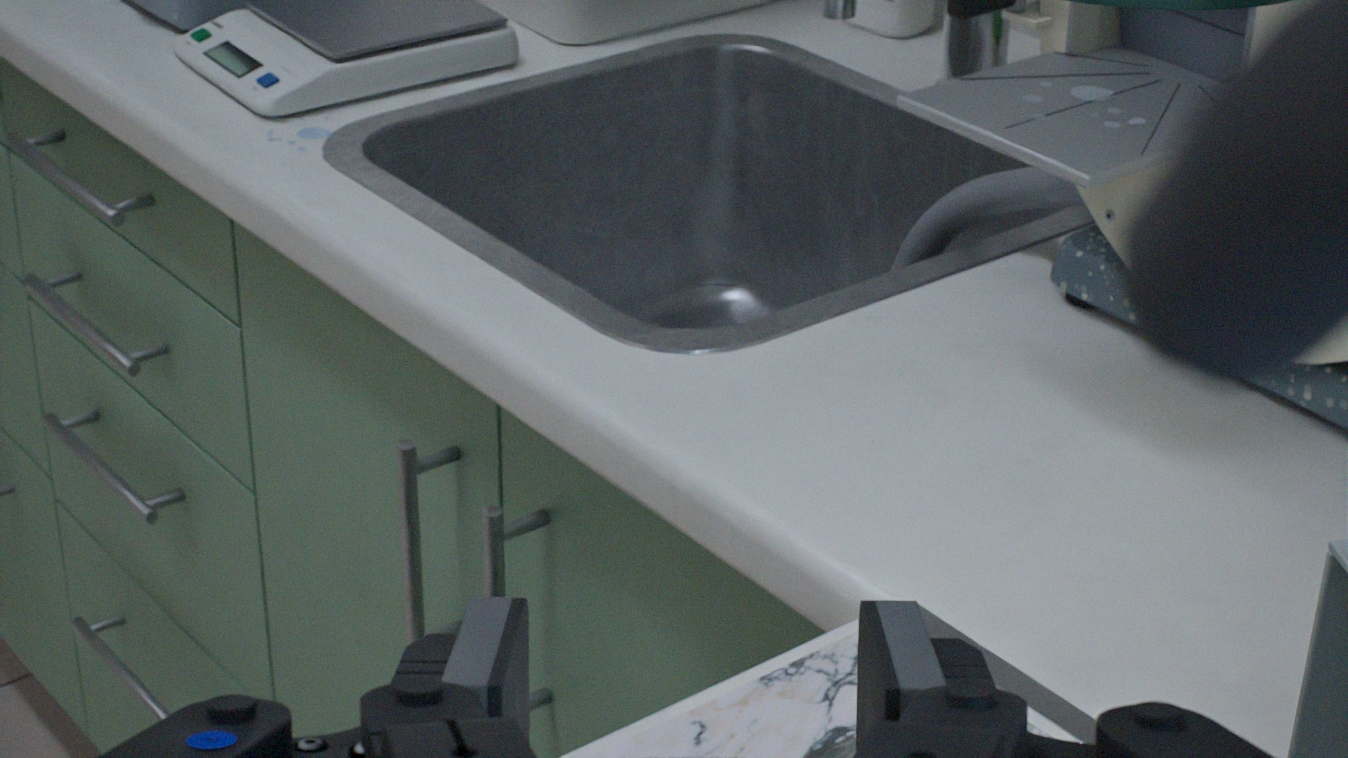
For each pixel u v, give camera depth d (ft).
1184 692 3.033
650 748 2.902
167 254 5.285
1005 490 3.511
